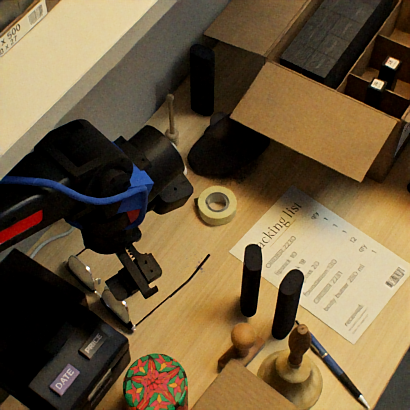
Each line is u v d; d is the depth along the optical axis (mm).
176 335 1072
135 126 1247
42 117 579
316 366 1042
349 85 1234
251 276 992
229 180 1204
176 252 1139
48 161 727
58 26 623
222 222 1157
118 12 631
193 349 1062
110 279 915
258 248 997
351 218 1170
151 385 961
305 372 987
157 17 652
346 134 1081
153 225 1162
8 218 683
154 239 1150
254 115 1106
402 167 1218
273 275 1118
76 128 768
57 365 956
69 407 940
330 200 1186
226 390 953
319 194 1192
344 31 1188
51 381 947
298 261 1130
